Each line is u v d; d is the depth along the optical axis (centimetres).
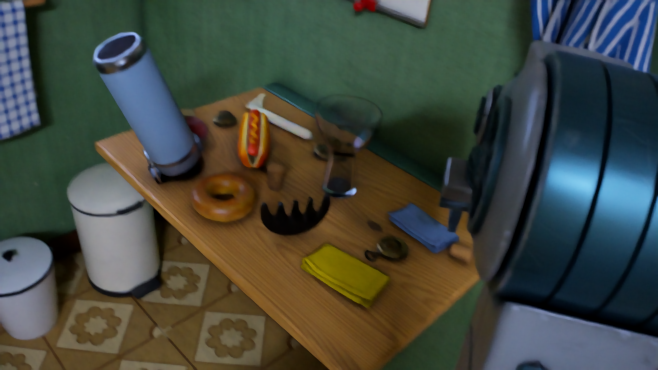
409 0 87.9
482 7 79.9
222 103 110.7
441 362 118.0
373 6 92.1
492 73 83.1
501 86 52.4
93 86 155.2
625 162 15.5
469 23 82.6
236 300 171.5
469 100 88.1
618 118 16.0
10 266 137.1
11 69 125.8
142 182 86.0
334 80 108.7
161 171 85.6
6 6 117.7
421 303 71.8
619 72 17.5
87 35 145.7
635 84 16.9
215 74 138.9
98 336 152.4
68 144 158.1
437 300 72.5
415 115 97.4
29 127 137.1
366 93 103.9
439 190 94.3
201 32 136.4
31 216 159.6
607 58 28.1
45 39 136.9
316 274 73.0
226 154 95.5
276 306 68.5
